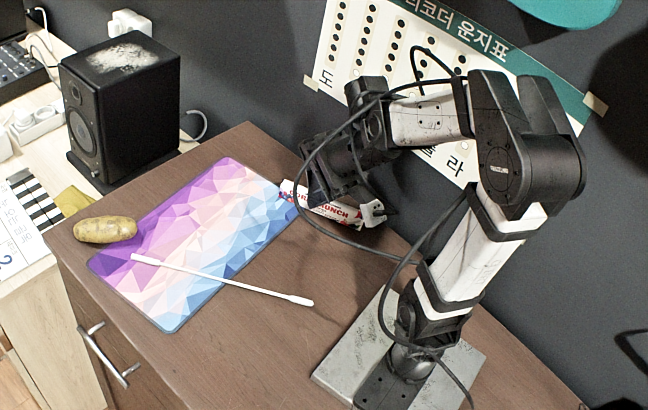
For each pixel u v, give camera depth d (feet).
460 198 1.561
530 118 1.389
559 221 2.060
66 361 3.961
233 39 3.051
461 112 1.494
